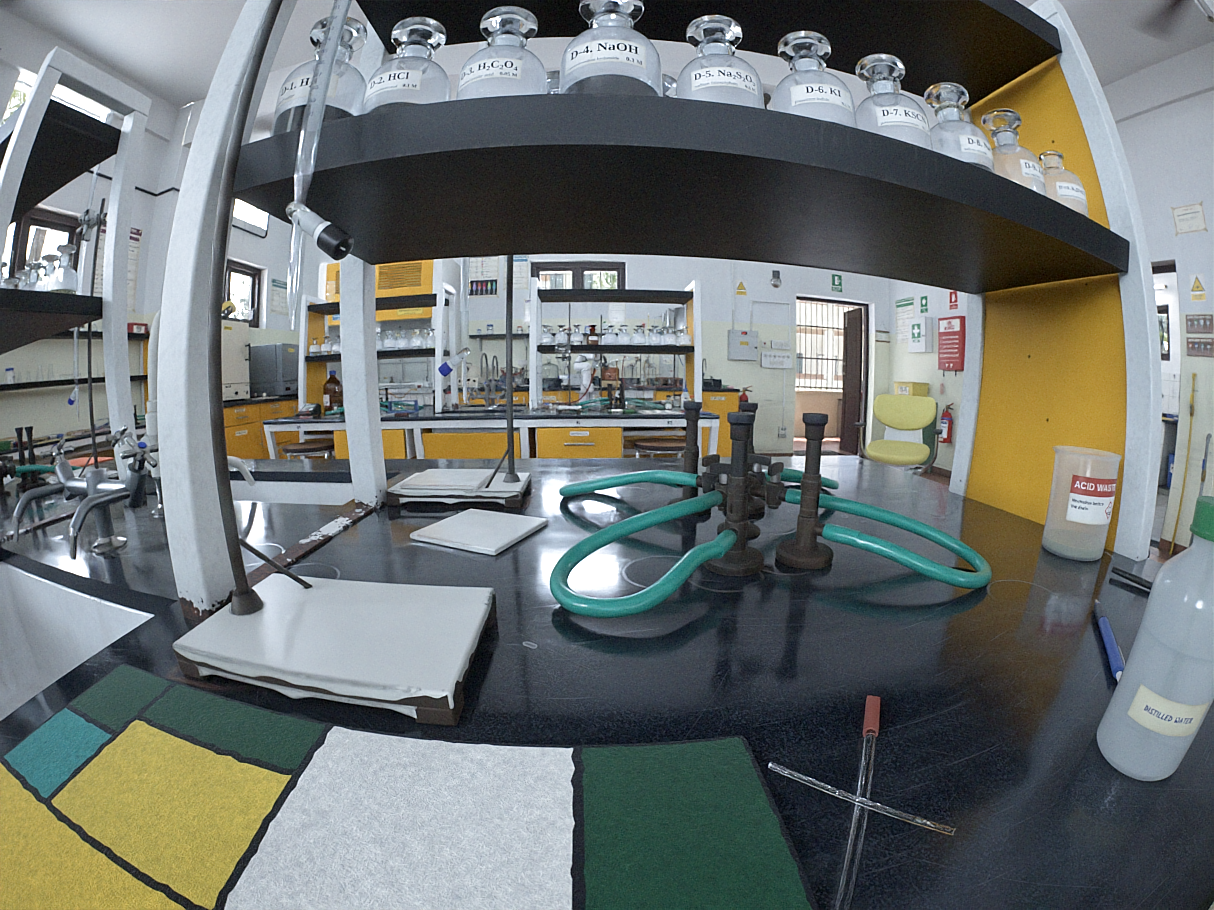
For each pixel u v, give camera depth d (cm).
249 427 343.7
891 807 14.5
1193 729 7.9
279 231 439.7
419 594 31.4
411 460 100.3
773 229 44.8
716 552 37.9
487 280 527.3
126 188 46.7
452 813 15.1
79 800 7.7
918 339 487.4
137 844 7.7
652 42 254.9
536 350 266.6
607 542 41.3
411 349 262.0
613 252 56.9
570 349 268.7
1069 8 114.6
